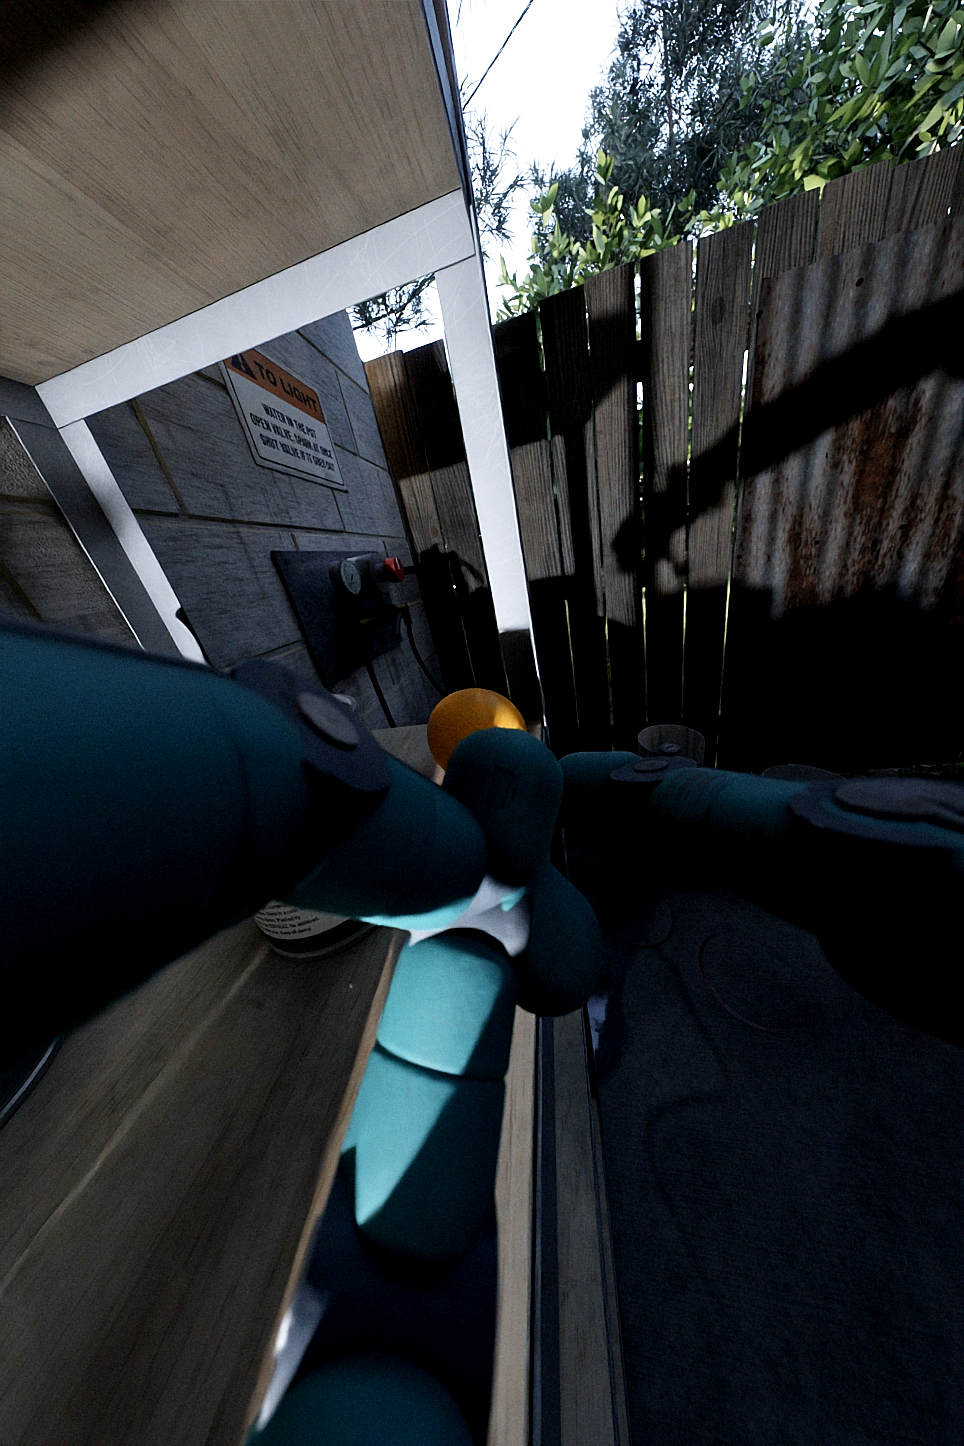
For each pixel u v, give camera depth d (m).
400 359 1.055
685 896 1.072
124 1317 0.089
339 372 0.889
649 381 0.988
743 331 0.918
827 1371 0.456
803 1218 0.556
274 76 0.166
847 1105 0.649
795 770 1.185
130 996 0.168
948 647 1.123
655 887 1.118
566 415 1.049
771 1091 0.682
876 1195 0.562
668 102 6.399
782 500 1.045
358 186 0.218
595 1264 0.293
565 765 0.081
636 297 2.425
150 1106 0.127
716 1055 0.743
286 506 0.640
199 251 0.237
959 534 1.004
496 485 0.301
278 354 0.668
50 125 0.167
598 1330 0.268
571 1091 0.389
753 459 1.013
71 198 0.195
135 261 0.234
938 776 1.297
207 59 0.157
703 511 1.094
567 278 2.460
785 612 1.158
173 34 0.148
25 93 0.156
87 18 0.140
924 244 0.806
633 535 1.152
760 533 1.080
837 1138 0.618
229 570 0.512
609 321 0.953
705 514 1.097
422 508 1.216
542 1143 0.103
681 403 0.997
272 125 0.183
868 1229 0.537
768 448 0.995
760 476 1.029
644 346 0.960
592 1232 0.307
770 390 0.949
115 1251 0.099
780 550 1.094
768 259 0.861
